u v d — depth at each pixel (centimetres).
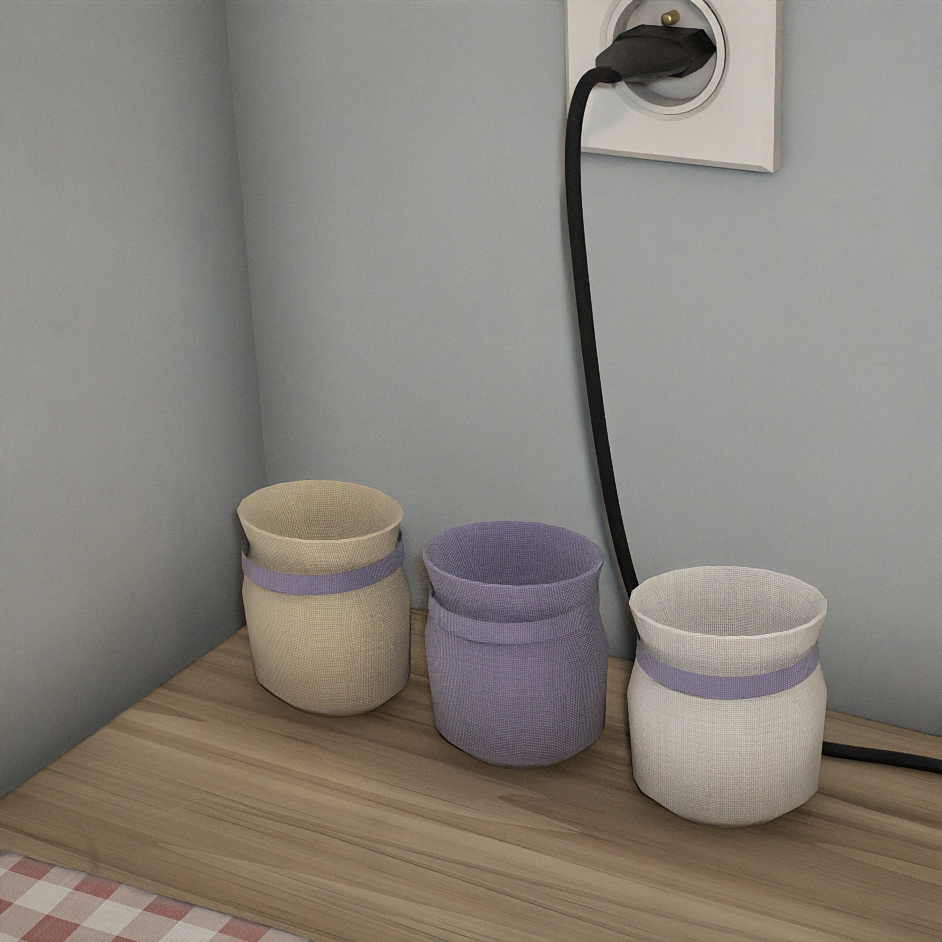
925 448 73.6
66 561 80.0
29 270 75.3
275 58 82.1
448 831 72.3
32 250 75.3
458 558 76.5
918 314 71.9
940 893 67.8
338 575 76.2
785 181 72.6
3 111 72.7
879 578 76.6
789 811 71.9
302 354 87.1
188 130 81.9
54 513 78.9
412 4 77.9
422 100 79.3
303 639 77.6
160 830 73.1
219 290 85.4
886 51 69.0
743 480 78.1
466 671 73.8
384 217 82.2
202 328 84.9
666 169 74.9
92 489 80.6
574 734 74.6
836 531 76.8
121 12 77.2
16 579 77.6
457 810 73.5
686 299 76.4
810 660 69.2
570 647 73.2
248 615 79.4
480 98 77.9
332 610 76.9
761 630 72.9
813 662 69.5
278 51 81.9
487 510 85.0
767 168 71.9
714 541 79.8
